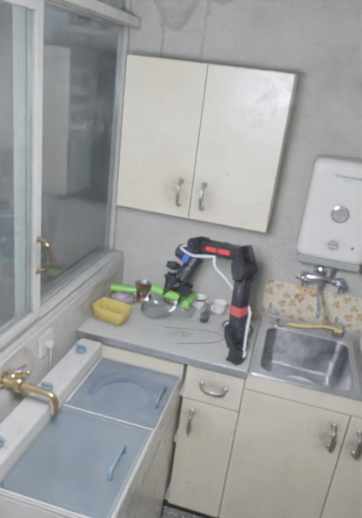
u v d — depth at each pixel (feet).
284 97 5.513
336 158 5.976
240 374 5.914
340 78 6.102
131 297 7.413
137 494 4.832
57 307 5.710
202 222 7.191
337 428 5.878
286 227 6.893
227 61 6.378
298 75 6.214
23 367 4.681
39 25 4.251
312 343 6.999
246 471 6.439
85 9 4.938
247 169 5.883
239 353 5.931
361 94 6.100
